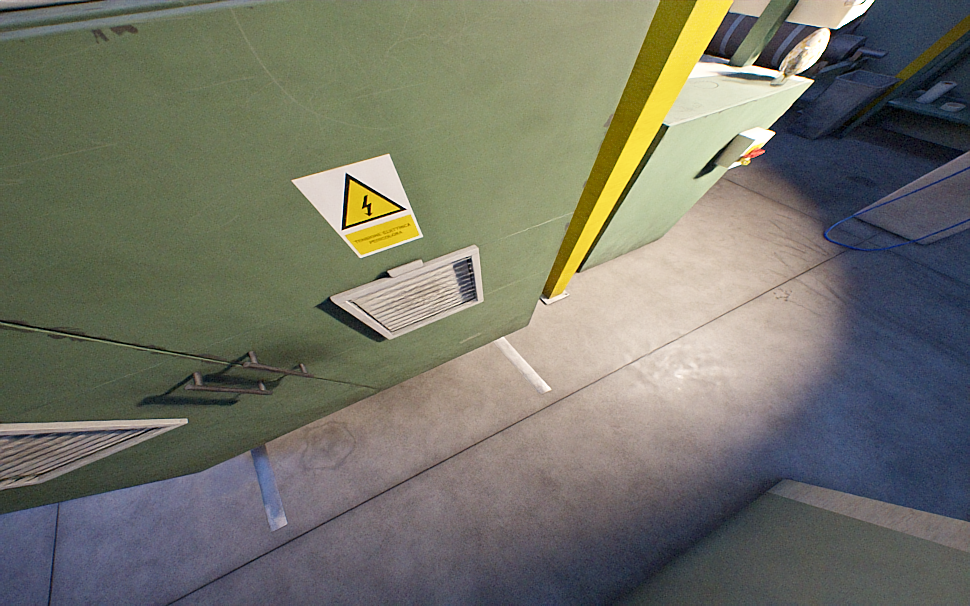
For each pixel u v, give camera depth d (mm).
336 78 212
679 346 1319
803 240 1654
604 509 991
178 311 339
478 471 1071
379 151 276
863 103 1990
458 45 228
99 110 175
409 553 947
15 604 918
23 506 623
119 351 353
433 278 543
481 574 911
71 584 940
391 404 1226
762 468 1038
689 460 1062
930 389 1166
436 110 266
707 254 1626
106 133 185
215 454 913
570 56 277
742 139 966
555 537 954
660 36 456
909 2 1910
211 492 1070
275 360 547
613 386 1228
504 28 232
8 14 160
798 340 1310
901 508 720
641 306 1449
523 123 321
